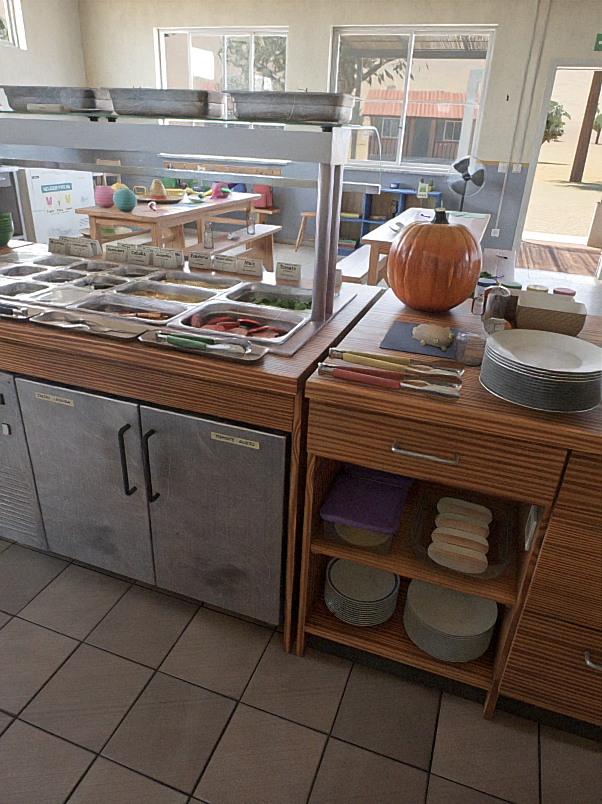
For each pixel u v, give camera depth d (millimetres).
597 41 5427
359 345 1399
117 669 1557
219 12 6514
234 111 1394
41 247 2295
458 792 1300
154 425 1437
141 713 1444
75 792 1266
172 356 1288
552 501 1153
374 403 1158
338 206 1472
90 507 1658
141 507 1580
